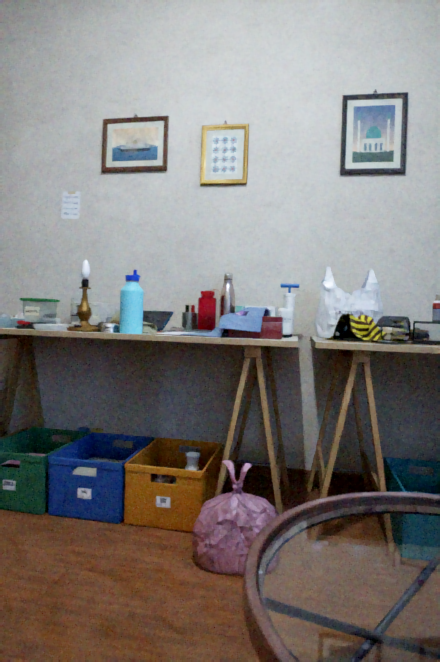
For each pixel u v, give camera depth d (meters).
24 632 1.114
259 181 2.251
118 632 1.131
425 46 2.094
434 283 2.112
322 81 2.184
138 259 2.375
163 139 2.318
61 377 2.471
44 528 1.673
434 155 2.099
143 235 2.367
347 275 2.184
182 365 2.344
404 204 2.129
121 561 1.468
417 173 2.115
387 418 2.164
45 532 1.643
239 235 2.275
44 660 1.025
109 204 2.398
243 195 2.267
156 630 1.144
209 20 2.279
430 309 2.118
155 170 2.336
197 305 2.323
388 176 2.139
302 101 2.204
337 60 2.169
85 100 2.411
